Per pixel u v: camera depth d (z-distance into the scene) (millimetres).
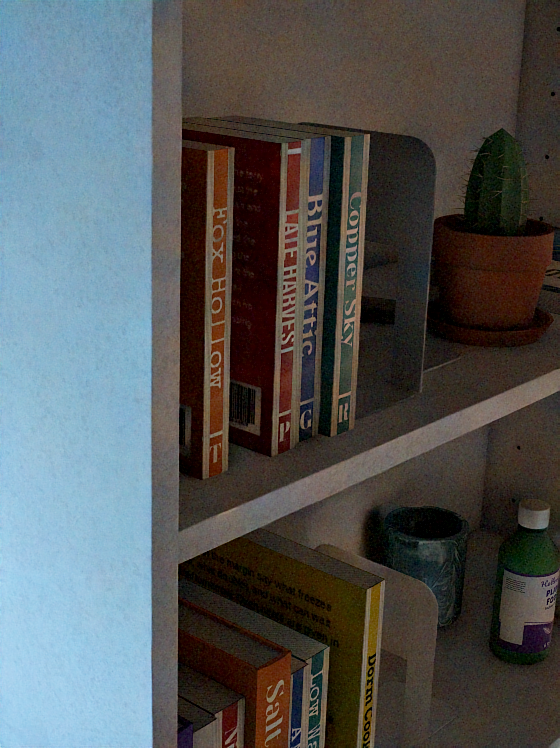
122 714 625
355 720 819
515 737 1030
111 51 526
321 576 811
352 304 715
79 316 578
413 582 944
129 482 580
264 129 695
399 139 774
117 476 585
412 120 1143
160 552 585
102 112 538
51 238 580
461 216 942
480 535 1403
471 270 903
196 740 688
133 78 520
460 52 1177
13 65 571
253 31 957
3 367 628
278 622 804
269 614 852
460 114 1201
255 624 801
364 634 798
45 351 602
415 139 766
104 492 595
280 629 796
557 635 1194
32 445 626
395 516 1225
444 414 773
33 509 637
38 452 624
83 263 568
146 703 609
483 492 1413
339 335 712
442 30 1146
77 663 642
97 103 539
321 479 682
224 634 754
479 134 1235
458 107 1196
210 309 636
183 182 623
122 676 618
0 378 632
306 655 766
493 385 831
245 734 730
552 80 1245
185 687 728
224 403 662
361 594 791
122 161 536
